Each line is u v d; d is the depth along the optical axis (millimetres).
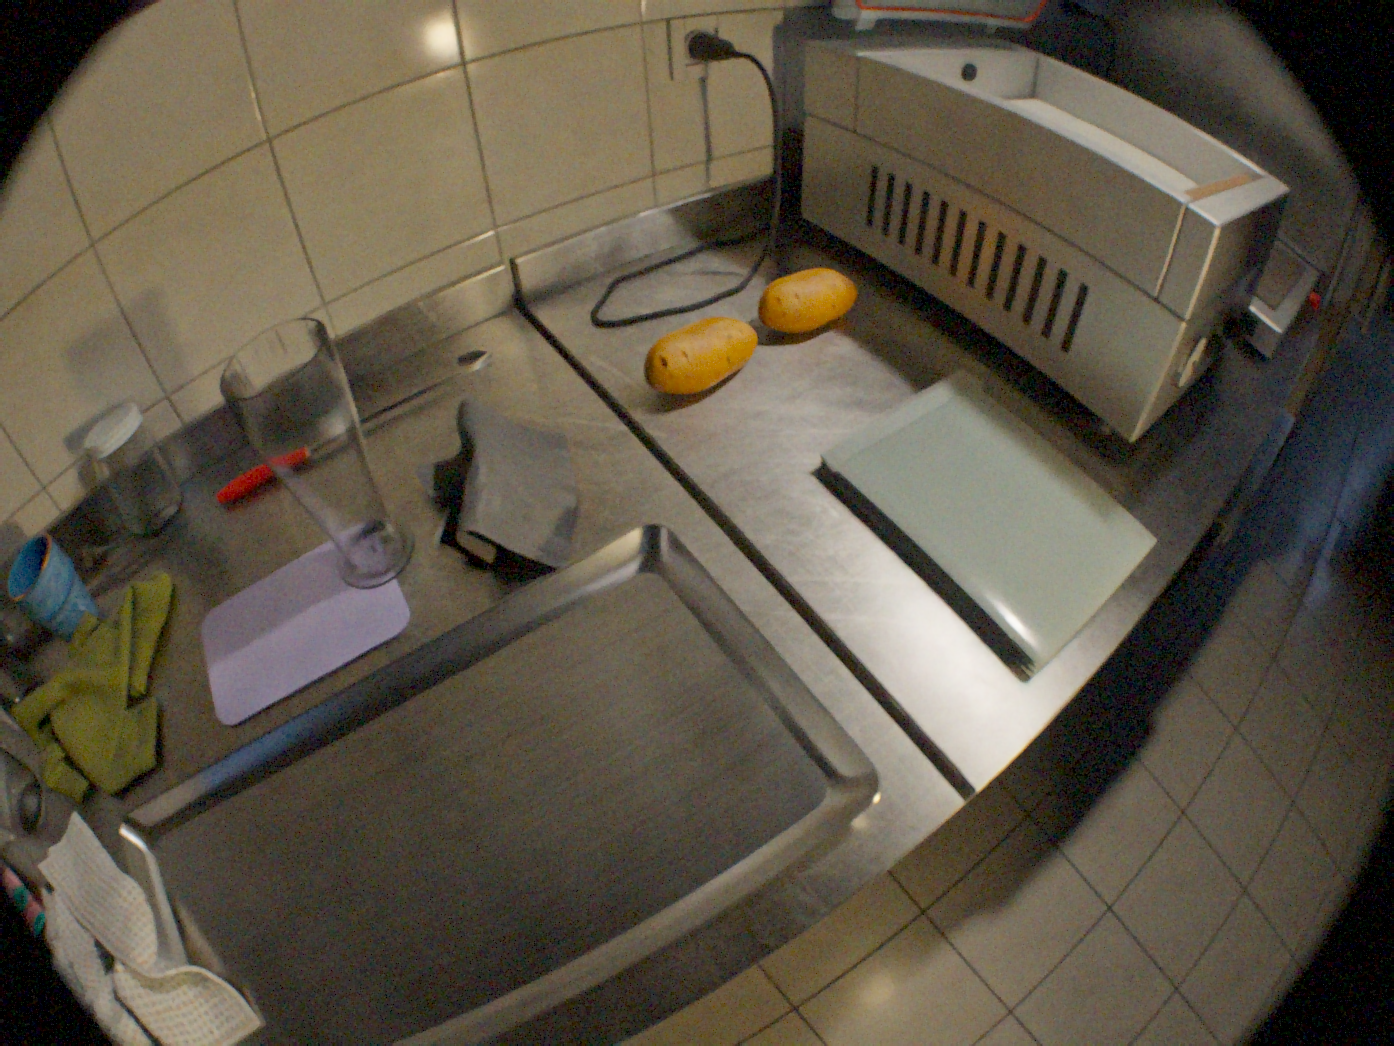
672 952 357
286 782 420
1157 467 572
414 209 617
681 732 444
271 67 419
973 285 649
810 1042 973
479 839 400
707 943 360
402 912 367
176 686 471
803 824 399
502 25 522
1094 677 1380
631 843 399
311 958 340
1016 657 463
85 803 392
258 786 417
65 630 466
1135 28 866
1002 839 1183
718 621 488
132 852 357
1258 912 933
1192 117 891
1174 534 522
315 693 470
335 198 555
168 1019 264
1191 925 971
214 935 339
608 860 392
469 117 579
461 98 559
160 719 450
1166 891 1038
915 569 517
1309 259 810
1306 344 732
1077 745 1286
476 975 343
